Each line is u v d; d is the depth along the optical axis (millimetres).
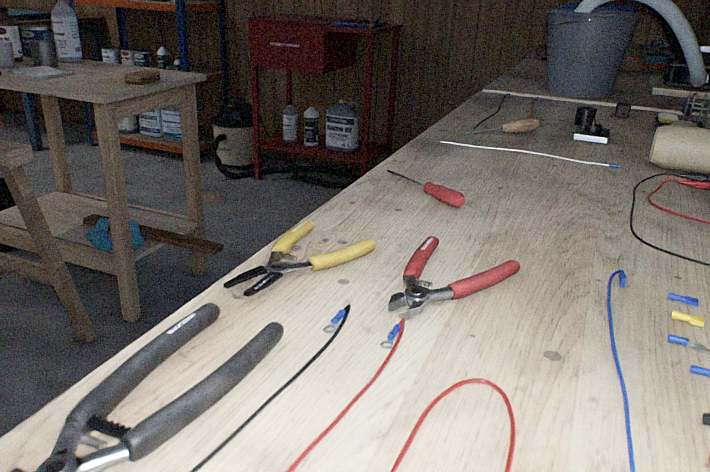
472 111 1283
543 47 2202
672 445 379
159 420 354
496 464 358
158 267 2481
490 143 1044
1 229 2210
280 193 3350
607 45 1421
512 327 499
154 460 350
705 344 488
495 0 3115
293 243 616
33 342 1964
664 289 572
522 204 770
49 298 2221
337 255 582
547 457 365
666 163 921
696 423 399
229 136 3599
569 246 655
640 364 458
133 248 2084
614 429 391
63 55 2245
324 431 373
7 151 1482
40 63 2135
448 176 864
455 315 513
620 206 779
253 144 3679
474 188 820
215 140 3530
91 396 370
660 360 464
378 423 387
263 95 3865
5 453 350
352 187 803
